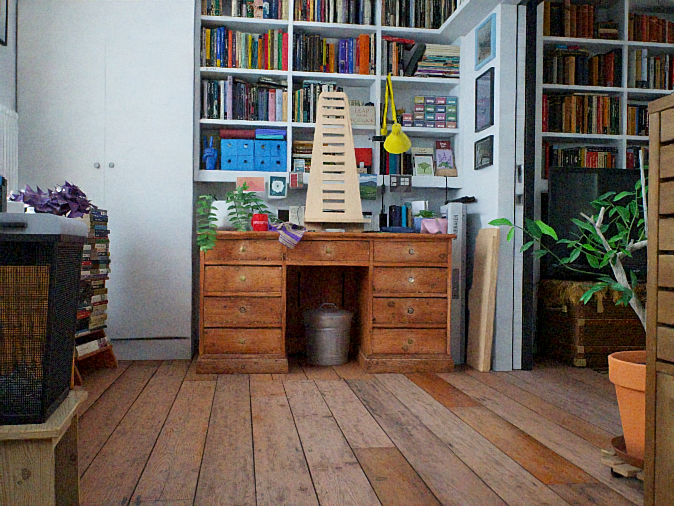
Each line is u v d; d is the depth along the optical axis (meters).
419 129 4.232
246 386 3.205
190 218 3.953
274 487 1.852
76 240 1.584
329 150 3.937
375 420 2.612
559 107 4.386
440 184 4.255
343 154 4.370
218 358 3.515
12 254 1.409
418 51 4.232
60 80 3.841
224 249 3.520
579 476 1.972
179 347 3.959
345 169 3.926
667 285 1.408
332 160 3.928
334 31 4.231
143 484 1.863
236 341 3.530
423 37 4.330
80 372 3.513
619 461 1.884
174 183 3.932
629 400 1.842
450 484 1.892
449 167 4.305
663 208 1.425
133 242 3.888
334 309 3.896
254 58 4.184
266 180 4.097
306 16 4.141
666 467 1.405
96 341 3.471
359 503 1.742
